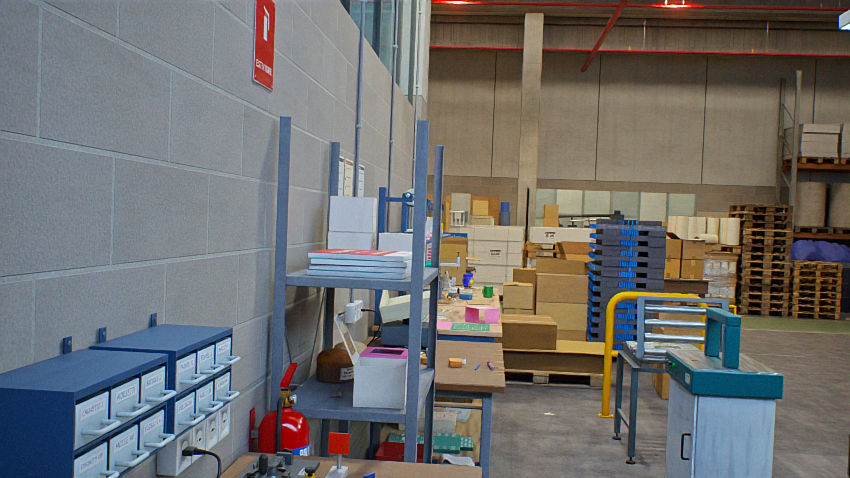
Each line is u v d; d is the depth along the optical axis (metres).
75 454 1.058
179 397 1.490
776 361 9.809
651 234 9.189
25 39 1.181
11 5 1.144
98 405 1.117
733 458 3.960
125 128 1.513
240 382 2.289
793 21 18.354
